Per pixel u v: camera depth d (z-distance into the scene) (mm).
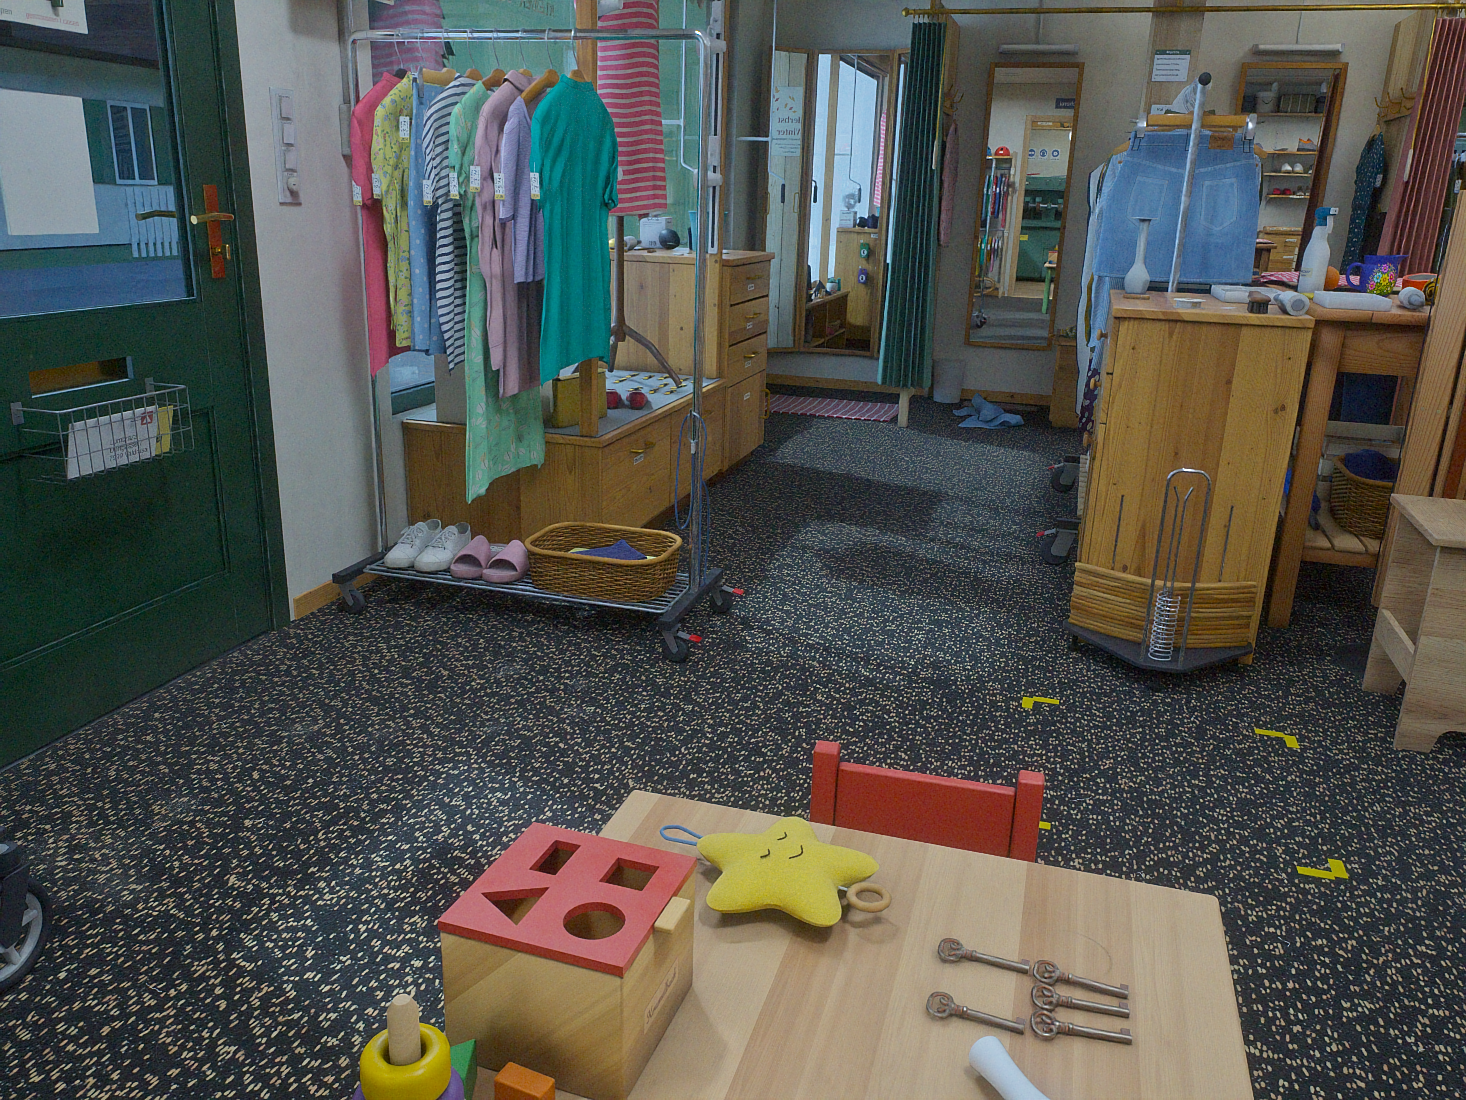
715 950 1029
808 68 6556
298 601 3117
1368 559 3193
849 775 1324
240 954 1776
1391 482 3445
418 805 2214
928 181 5526
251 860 2020
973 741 2551
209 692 2665
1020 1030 936
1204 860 2119
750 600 3381
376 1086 661
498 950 845
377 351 2928
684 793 2291
